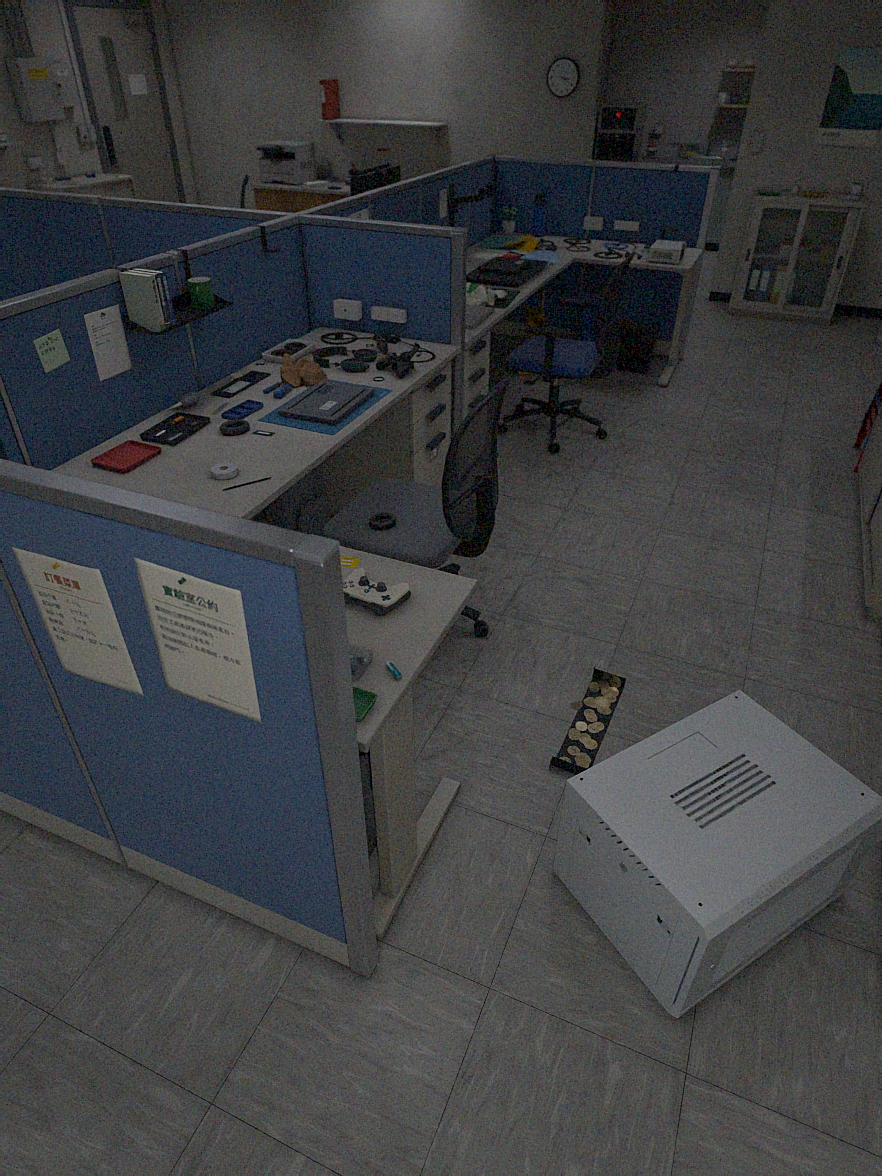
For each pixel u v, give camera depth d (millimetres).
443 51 6311
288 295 3261
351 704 1268
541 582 3069
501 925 1867
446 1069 1603
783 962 1794
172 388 2742
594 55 5908
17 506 1278
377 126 6850
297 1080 1585
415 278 3138
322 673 1190
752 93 5645
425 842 2006
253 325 3088
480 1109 1543
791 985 1750
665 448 4104
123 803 1761
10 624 1511
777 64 5496
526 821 2119
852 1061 1619
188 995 1726
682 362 5234
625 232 4959
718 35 7497
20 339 2136
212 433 2480
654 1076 1594
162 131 7339
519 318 5558
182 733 1473
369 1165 1465
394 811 1704
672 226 4830
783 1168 1464
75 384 2345
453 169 4479
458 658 2684
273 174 6958
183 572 1195
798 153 5731
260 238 2999
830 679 2602
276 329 3239
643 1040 1652
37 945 1821
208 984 1747
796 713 2468
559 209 5043
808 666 2657
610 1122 1525
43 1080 1583
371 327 3344
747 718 1943
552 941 1834
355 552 1899
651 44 7750
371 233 3108
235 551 1115
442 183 4391
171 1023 1677
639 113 7754
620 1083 1583
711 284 6977
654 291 5085
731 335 5734
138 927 1859
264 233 3008
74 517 1231
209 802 1586
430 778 2242
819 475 3851
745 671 2634
